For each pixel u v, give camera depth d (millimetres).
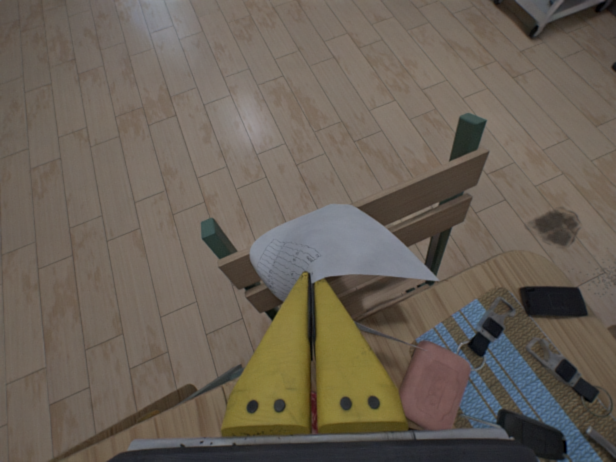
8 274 1153
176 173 1283
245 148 1311
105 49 1594
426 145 1269
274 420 88
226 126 1361
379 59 1464
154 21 1657
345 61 1471
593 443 281
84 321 1072
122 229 1198
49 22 1703
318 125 1336
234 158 1295
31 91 1509
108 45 1605
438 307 336
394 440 80
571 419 288
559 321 325
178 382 983
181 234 1177
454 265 1077
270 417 89
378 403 90
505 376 305
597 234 1091
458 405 278
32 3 1778
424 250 1103
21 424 962
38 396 990
